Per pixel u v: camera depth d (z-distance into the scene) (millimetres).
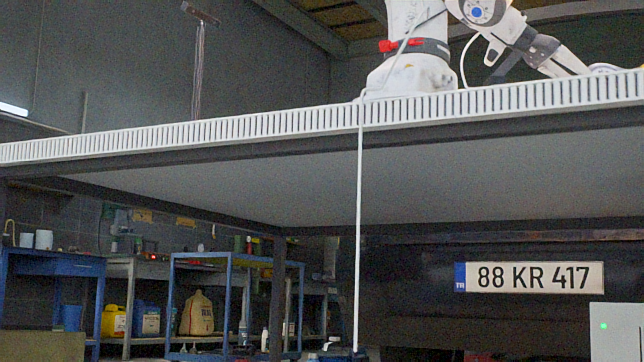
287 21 9410
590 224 2235
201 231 8155
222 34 8719
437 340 2778
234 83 8881
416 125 1172
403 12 1341
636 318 1593
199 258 5142
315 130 1233
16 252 5326
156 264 6560
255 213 2388
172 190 1980
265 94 9473
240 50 9030
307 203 2137
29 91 6239
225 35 8771
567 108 1053
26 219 6129
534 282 2546
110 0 7133
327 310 9968
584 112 1071
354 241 3002
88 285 6565
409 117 1157
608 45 3312
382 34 10558
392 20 1360
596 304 1635
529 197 1913
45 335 3974
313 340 10191
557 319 2534
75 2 6741
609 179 1641
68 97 6609
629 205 1992
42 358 3953
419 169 1596
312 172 1668
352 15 9923
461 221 2426
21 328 5354
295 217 2456
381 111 1182
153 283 7434
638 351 1580
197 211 2299
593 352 1622
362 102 1165
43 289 6243
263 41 9498
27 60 6238
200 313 7403
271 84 9612
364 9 9717
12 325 5698
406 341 2853
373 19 9981
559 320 2532
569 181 1679
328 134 1248
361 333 2990
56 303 6236
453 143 1350
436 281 2738
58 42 6542
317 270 10395
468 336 2710
